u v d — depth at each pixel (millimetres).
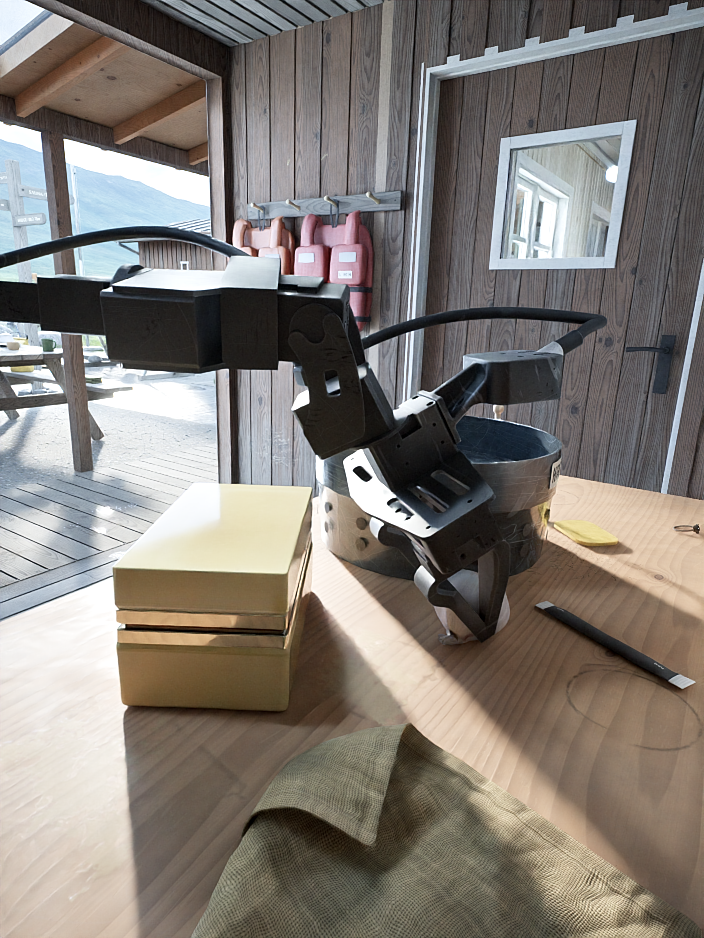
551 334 2244
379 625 404
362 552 484
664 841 247
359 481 374
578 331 359
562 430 2291
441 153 2344
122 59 2990
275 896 201
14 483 3695
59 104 3380
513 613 426
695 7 1761
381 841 231
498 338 2361
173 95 3398
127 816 250
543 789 271
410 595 448
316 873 213
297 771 239
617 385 2150
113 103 3430
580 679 352
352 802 231
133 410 6261
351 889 209
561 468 2322
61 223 3571
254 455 3155
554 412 2295
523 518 469
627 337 2101
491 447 626
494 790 267
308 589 418
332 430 312
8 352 4171
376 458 330
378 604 433
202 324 285
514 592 458
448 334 2477
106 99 3376
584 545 557
